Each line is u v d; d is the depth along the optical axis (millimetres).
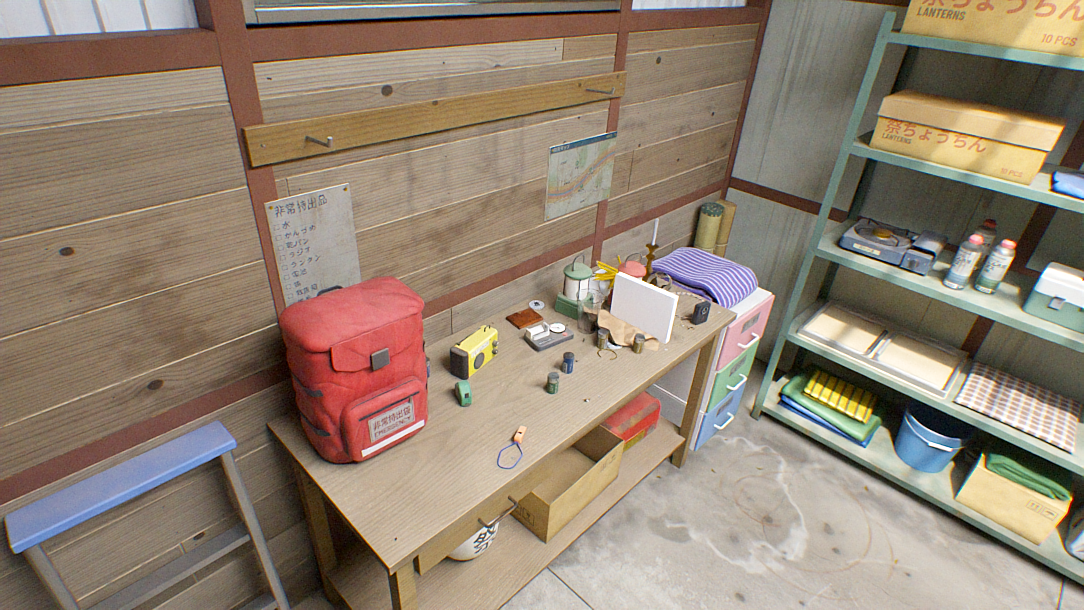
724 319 2077
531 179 1890
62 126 971
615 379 1752
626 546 2174
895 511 2377
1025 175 1793
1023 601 2053
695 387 2290
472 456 1458
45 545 1237
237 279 1309
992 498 2205
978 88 2133
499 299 2024
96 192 1045
